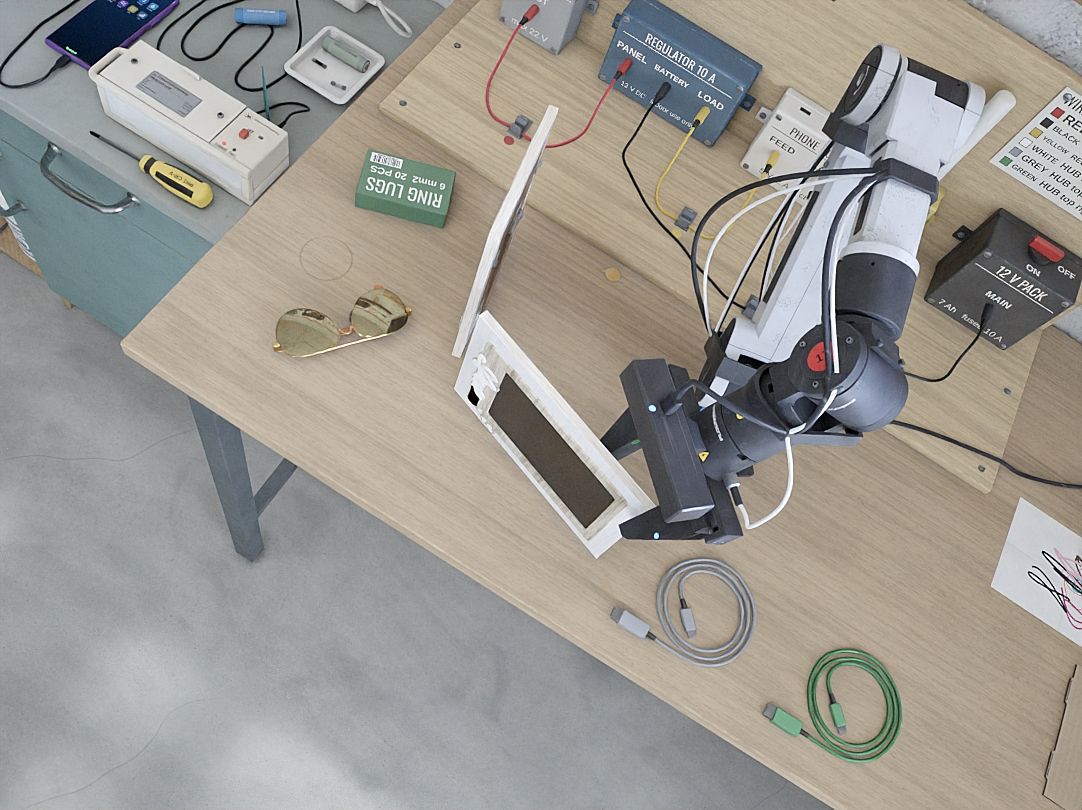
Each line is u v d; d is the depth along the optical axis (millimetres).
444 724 1597
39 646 1499
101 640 1525
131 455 1659
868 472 991
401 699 1597
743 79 1015
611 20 1090
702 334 1013
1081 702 935
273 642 1587
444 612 1675
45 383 1674
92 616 1536
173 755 1481
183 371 861
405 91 1040
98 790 1436
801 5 951
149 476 1651
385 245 966
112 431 1668
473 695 1628
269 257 930
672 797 1635
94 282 1488
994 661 934
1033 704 925
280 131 1038
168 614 1565
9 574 1532
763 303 823
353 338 915
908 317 1076
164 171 1027
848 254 650
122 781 1449
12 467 1602
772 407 648
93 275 1463
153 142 1059
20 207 1368
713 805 1645
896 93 675
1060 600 982
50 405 1661
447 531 858
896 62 684
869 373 609
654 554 896
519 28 1054
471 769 1577
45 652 1498
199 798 1465
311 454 858
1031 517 1017
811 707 866
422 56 1082
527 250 1005
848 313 636
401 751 1563
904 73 678
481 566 852
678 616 876
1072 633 969
